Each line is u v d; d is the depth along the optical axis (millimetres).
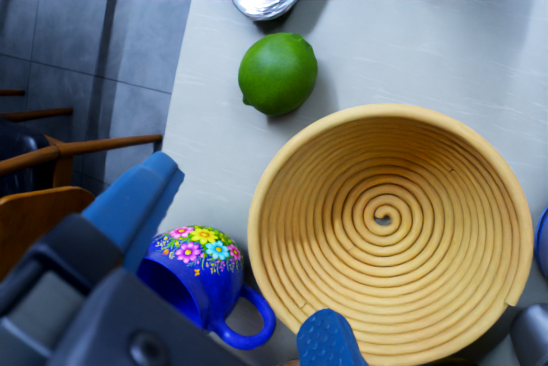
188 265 275
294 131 332
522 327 271
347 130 243
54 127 1410
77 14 1283
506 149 276
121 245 52
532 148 269
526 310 283
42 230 502
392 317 279
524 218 200
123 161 1314
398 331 267
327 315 119
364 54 301
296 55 268
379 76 300
